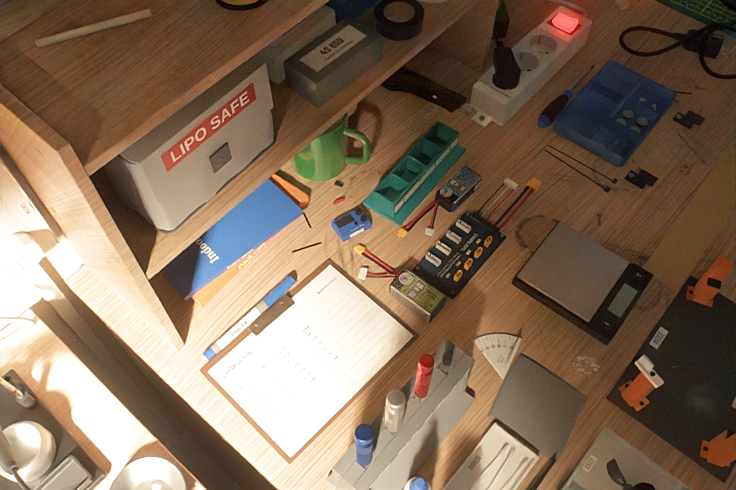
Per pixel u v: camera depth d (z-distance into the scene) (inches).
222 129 24.07
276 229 32.20
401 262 32.15
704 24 41.21
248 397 28.37
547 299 30.37
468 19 36.75
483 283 31.48
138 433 27.81
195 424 39.42
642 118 36.21
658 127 36.62
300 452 27.23
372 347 29.55
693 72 38.92
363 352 29.43
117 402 28.54
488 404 28.34
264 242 32.14
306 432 27.54
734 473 26.62
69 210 23.65
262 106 25.27
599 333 29.32
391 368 29.26
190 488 26.60
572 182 34.63
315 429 27.61
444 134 35.59
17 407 27.95
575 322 29.90
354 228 32.70
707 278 29.38
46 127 18.58
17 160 24.42
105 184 26.95
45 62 21.75
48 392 28.79
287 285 31.07
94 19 22.87
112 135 19.99
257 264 32.17
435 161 34.13
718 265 28.54
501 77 35.29
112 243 22.15
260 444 27.53
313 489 26.54
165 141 22.02
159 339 30.11
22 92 21.03
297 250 32.53
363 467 23.42
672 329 29.79
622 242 32.62
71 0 23.46
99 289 31.52
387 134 36.51
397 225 33.29
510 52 36.15
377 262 32.03
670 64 39.29
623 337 29.91
